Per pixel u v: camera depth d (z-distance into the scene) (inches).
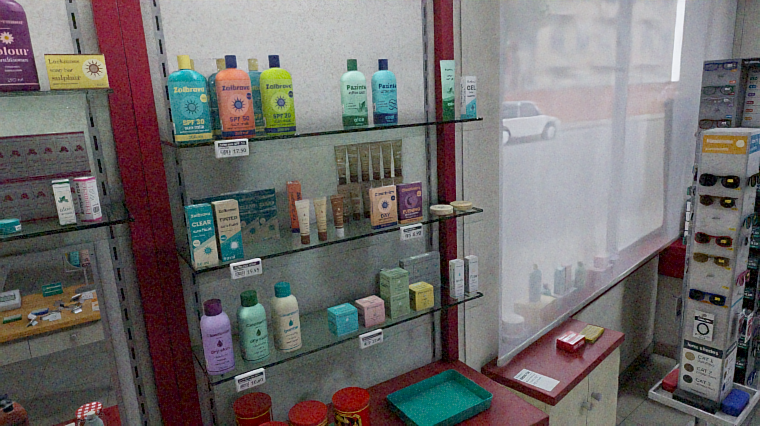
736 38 145.63
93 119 42.55
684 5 111.45
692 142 129.13
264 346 46.40
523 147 71.84
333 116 54.43
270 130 43.48
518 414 56.59
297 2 50.25
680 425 106.63
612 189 96.49
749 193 78.71
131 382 47.84
